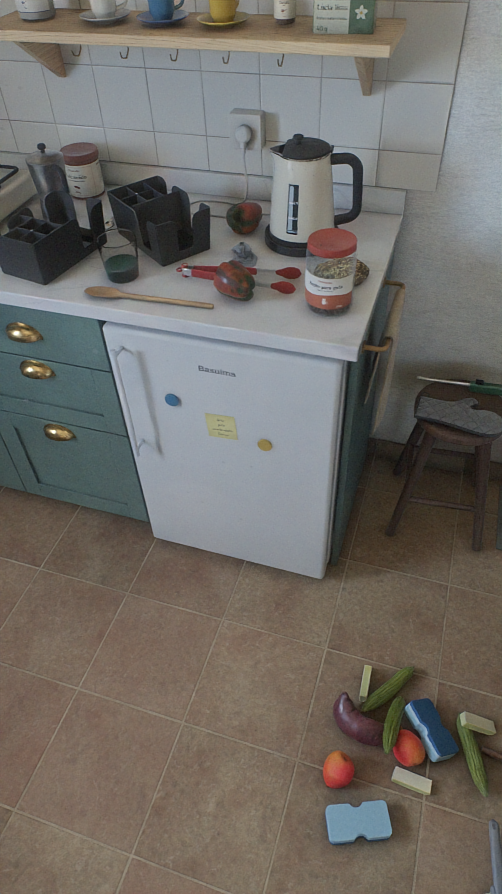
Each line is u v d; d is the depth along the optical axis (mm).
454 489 2114
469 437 1657
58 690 1675
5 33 1382
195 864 1386
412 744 1479
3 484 2050
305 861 1382
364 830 1388
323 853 1392
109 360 1491
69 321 1433
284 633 1767
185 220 1544
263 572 1911
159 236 1394
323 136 1534
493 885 1293
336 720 1555
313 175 1352
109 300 1362
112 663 1723
